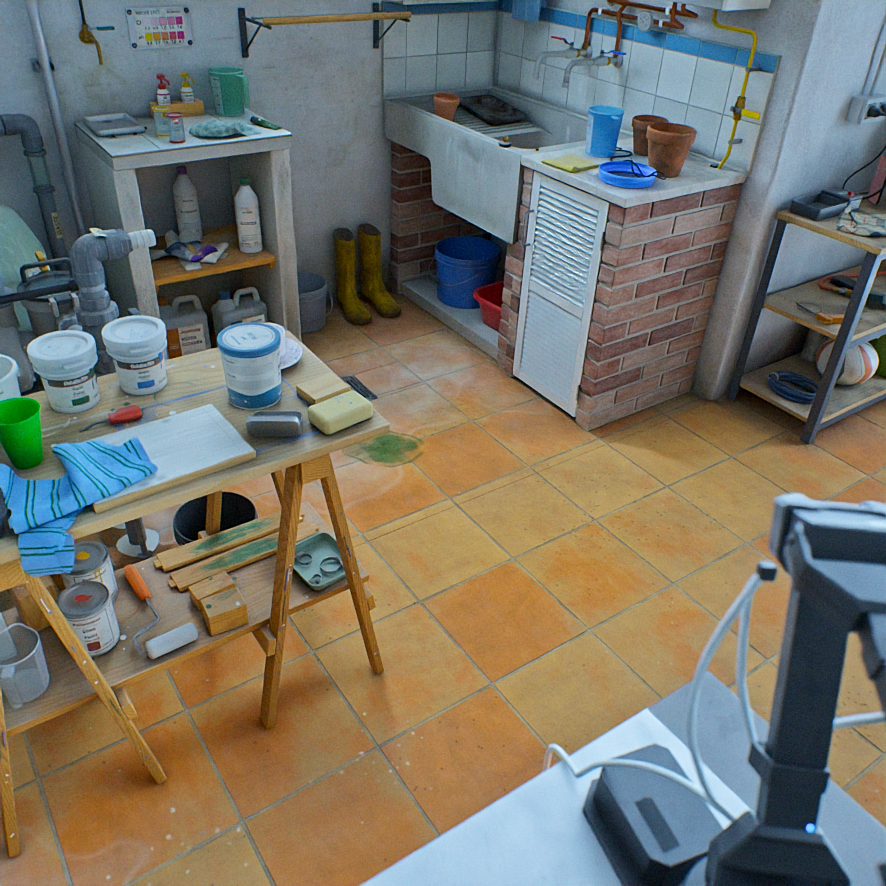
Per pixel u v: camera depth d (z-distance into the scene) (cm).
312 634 208.5
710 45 265.6
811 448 288.4
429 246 375.1
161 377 160.2
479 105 345.1
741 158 268.4
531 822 81.7
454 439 283.4
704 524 251.3
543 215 276.4
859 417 306.9
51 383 149.0
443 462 272.1
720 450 285.2
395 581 225.4
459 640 209.0
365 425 154.2
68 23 259.7
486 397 307.2
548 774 86.1
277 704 190.6
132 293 276.5
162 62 280.8
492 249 360.7
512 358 314.8
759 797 63.8
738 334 299.0
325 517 246.4
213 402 158.5
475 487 261.8
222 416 151.7
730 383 313.8
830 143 272.1
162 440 144.6
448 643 208.0
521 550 238.0
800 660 60.6
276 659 173.7
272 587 180.1
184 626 165.2
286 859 160.9
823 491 267.9
